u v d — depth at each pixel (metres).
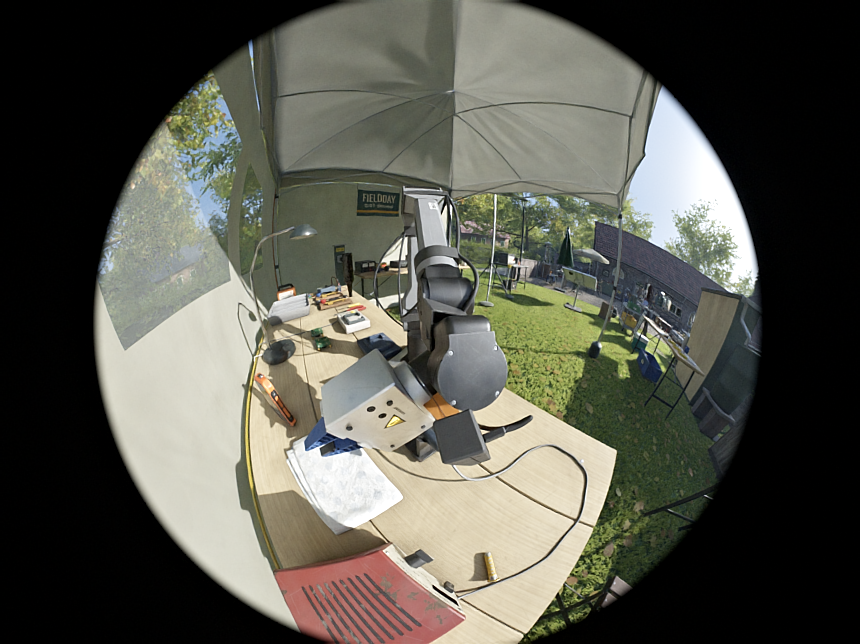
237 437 0.192
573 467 0.160
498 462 0.221
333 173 1.481
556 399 1.152
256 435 0.183
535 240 45.802
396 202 2.235
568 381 1.296
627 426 0.565
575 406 1.012
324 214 1.711
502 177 1.816
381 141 1.167
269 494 0.085
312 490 0.132
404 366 0.178
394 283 2.851
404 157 1.572
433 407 0.155
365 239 2.243
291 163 0.895
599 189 0.874
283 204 1.262
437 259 0.196
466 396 0.119
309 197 1.458
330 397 0.144
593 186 0.912
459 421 0.092
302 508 0.097
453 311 0.174
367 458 0.218
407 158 1.604
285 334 0.588
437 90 0.467
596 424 0.766
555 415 0.978
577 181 1.037
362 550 0.062
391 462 0.228
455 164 1.872
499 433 0.106
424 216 0.240
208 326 0.212
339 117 0.522
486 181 2.111
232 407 0.242
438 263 0.194
